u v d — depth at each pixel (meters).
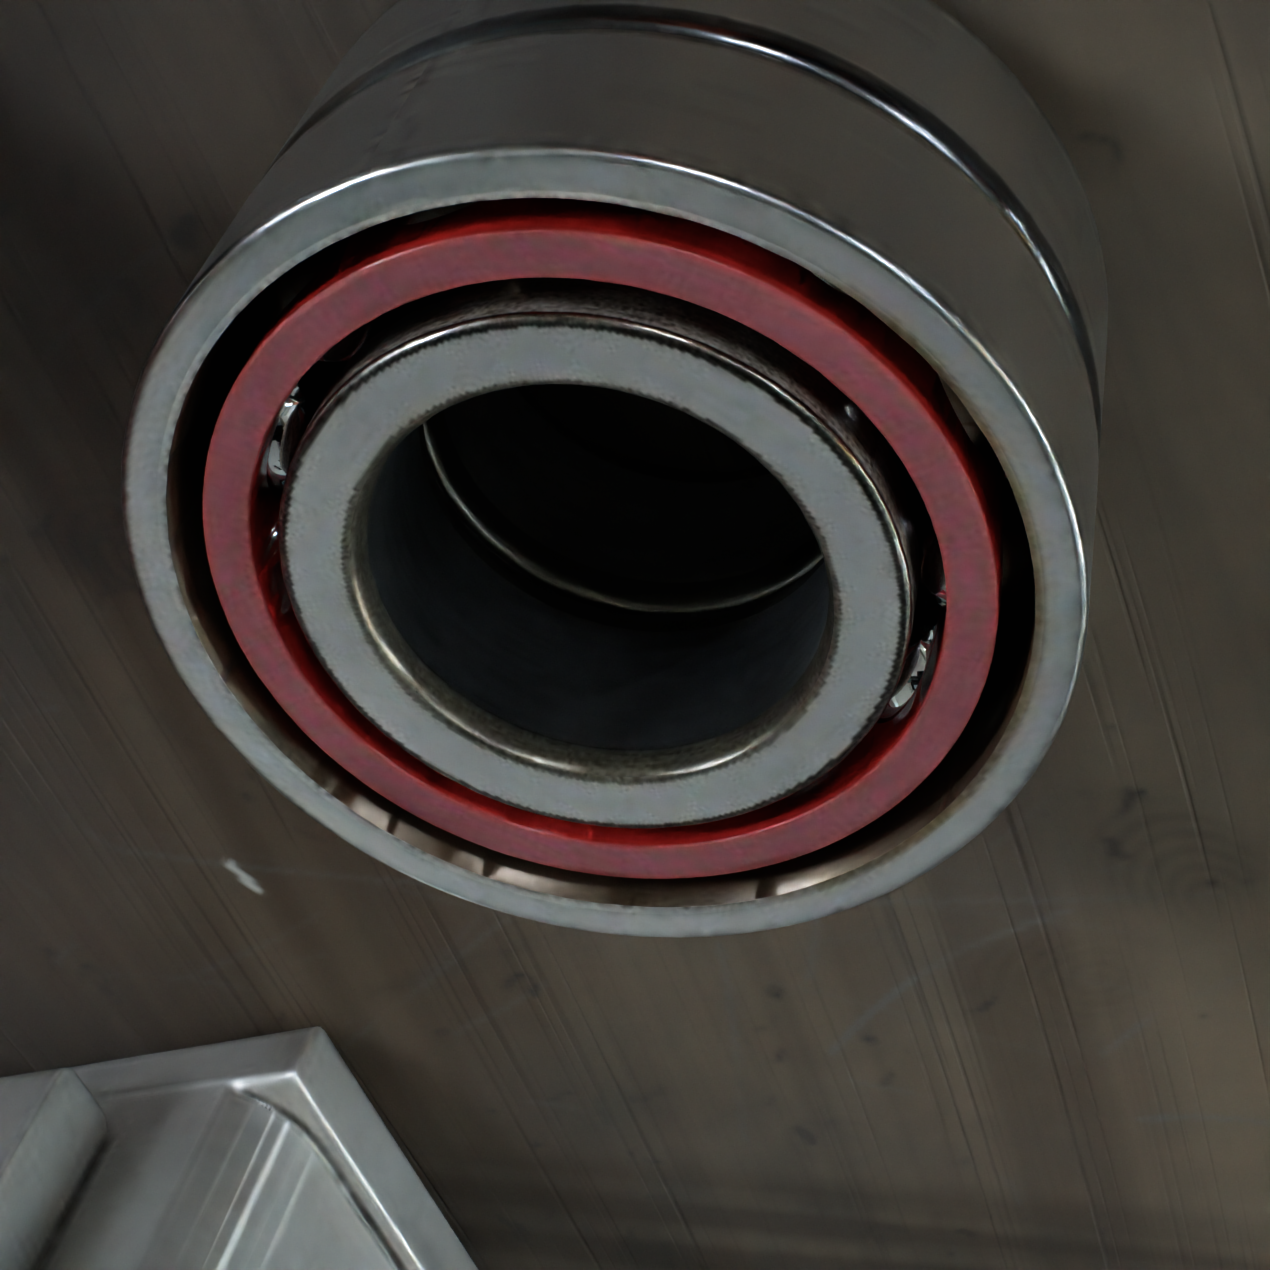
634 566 0.151
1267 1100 0.188
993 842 0.176
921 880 0.180
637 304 0.119
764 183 0.113
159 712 0.184
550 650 0.143
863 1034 0.192
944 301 0.114
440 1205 0.216
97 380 0.165
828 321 0.116
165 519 0.131
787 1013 0.192
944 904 0.181
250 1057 0.201
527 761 0.137
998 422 0.117
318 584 0.131
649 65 0.119
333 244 0.125
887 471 0.123
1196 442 0.152
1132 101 0.139
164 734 0.185
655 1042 0.197
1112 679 0.165
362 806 0.143
